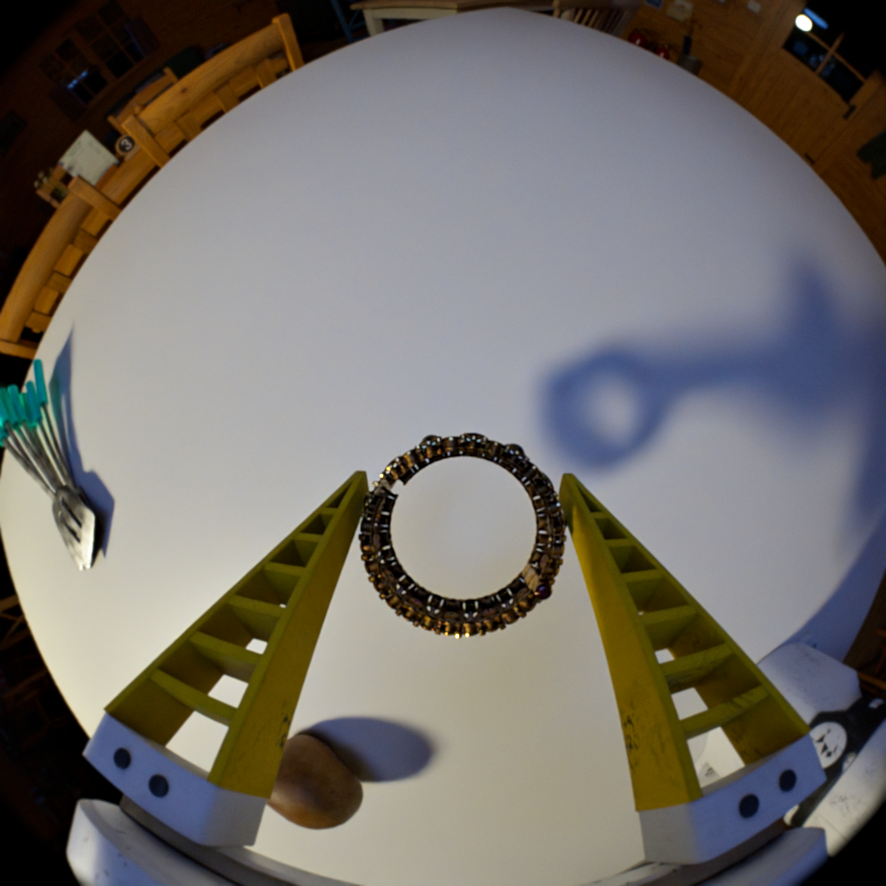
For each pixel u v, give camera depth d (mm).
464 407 199
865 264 174
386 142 239
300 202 235
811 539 159
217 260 236
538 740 165
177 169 284
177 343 228
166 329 232
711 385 187
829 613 142
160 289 242
